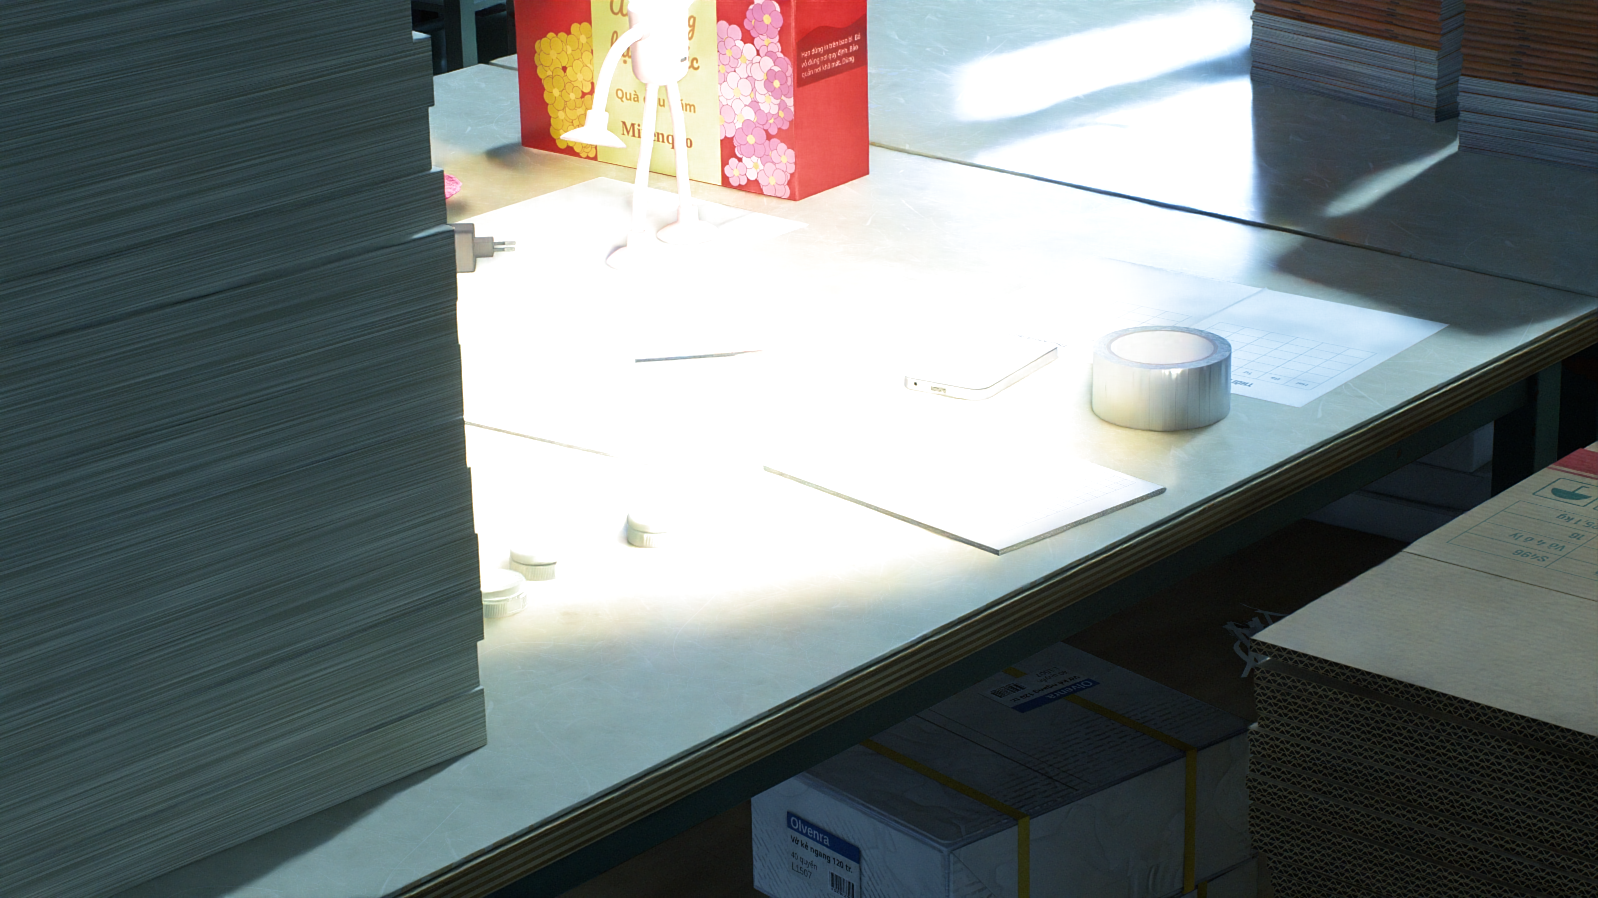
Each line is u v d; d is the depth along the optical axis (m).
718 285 3.033
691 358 2.804
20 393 1.880
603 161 3.400
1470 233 3.125
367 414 2.040
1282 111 3.522
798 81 3.229
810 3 3.220
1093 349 2.703
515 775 2.137
